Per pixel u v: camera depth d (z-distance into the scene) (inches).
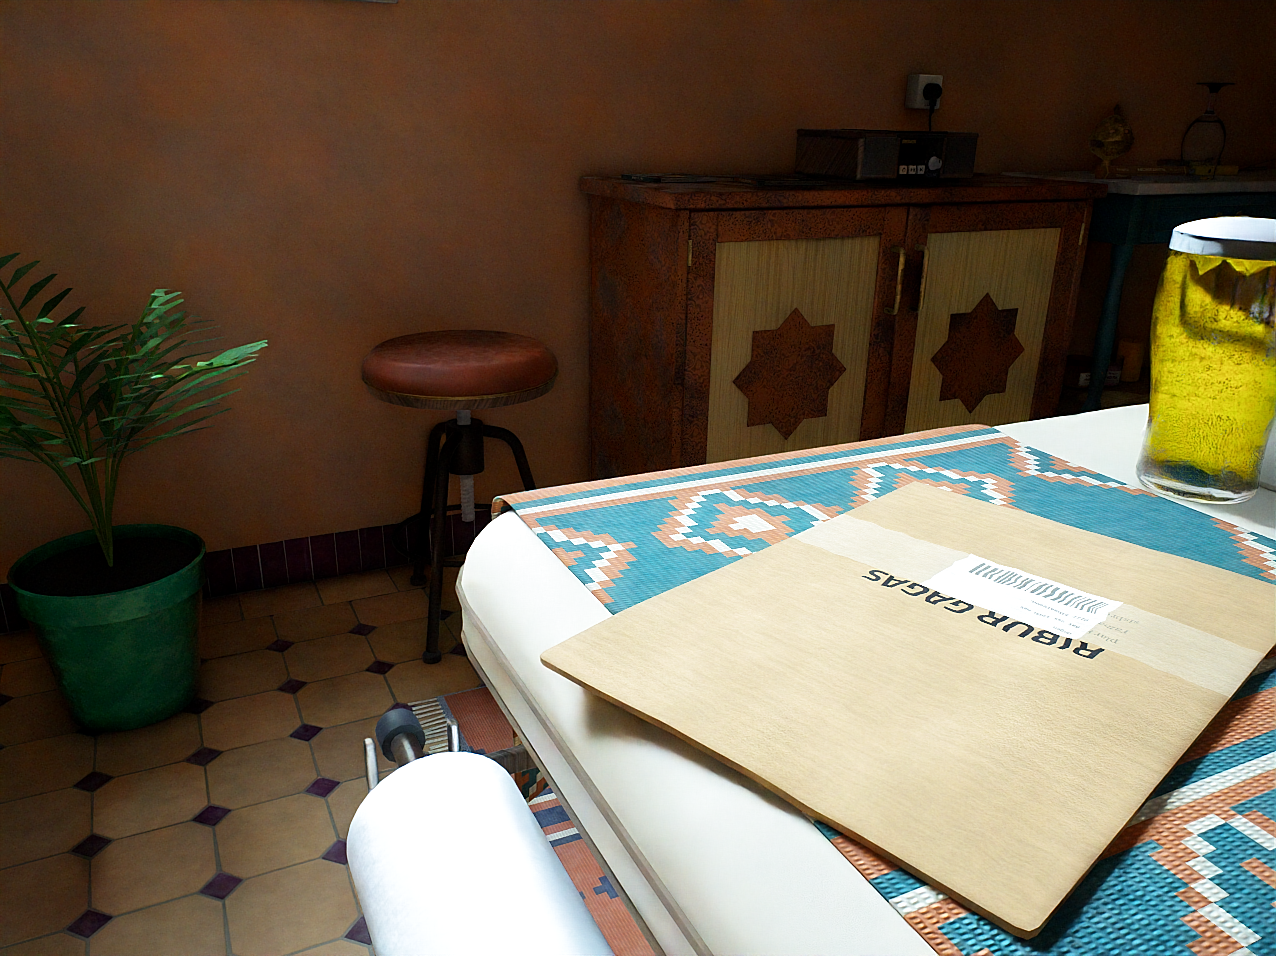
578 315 84.51
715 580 18.56
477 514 86.60
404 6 70.77
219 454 75.49
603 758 14.82
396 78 72.12
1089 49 98.95
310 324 75.22
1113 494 23.48
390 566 84.67
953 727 14.19
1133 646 16.43
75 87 64.02
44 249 66.22
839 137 78.77
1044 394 89.44
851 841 12.14
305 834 53.61
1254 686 15.68
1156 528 21.61
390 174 74.14
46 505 71.48
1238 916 11.14
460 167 76.18
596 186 77.50
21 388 56.67
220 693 66.20
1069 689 15.12
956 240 79.59
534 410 85.66
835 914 11.18
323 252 73.92
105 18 63.51
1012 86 96.32
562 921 16.43
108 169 66.30
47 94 63.51
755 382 75.52
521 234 80.02
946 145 80.59
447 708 64.66
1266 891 11.51
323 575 82.31
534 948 15.65
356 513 81.77
